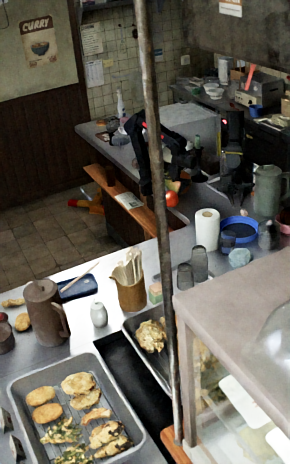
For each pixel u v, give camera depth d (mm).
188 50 4594
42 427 1309
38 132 4297
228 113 2183
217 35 1517
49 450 1242
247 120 3678
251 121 3635
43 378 1408
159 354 1566
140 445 1151
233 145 2033
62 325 1565
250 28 1355
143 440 1163
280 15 1220
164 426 1328
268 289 759
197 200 2325
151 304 1722
